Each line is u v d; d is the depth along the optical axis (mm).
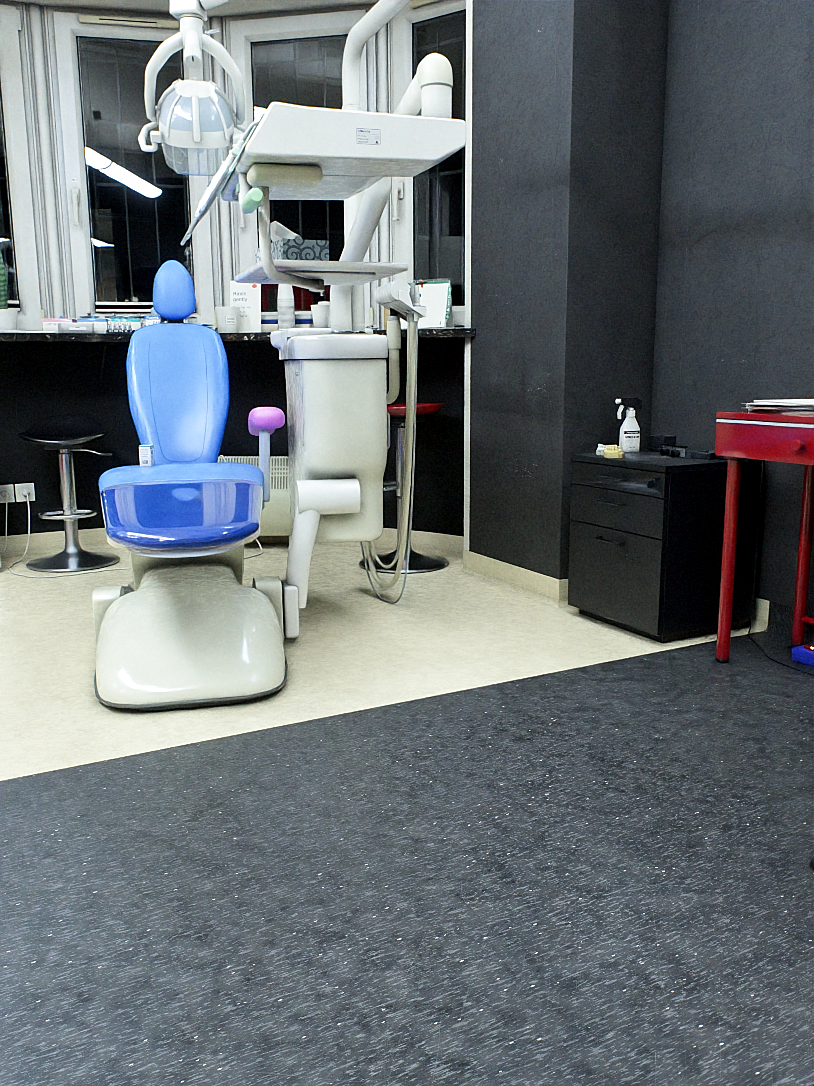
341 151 1845
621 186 3269
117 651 2515
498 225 3551
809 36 2768
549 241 3289
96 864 1691
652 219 3357
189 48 2143
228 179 2106
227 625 2623
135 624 2606
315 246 2295
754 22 2933
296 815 1868
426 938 1465
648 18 3203
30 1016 1297
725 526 2718
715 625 3063
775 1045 1230
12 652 2950
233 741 2238
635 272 3361
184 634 2573
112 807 1909
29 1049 1234
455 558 4316
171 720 2374
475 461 3860
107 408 4520
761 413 2567
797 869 1655
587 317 3296
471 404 3843
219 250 4640
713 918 1512
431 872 1655
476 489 3875
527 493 3558
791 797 1928
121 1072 1193
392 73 4308
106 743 2233
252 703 2488
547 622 3241
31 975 1384
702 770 2059
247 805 1913
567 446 3351
